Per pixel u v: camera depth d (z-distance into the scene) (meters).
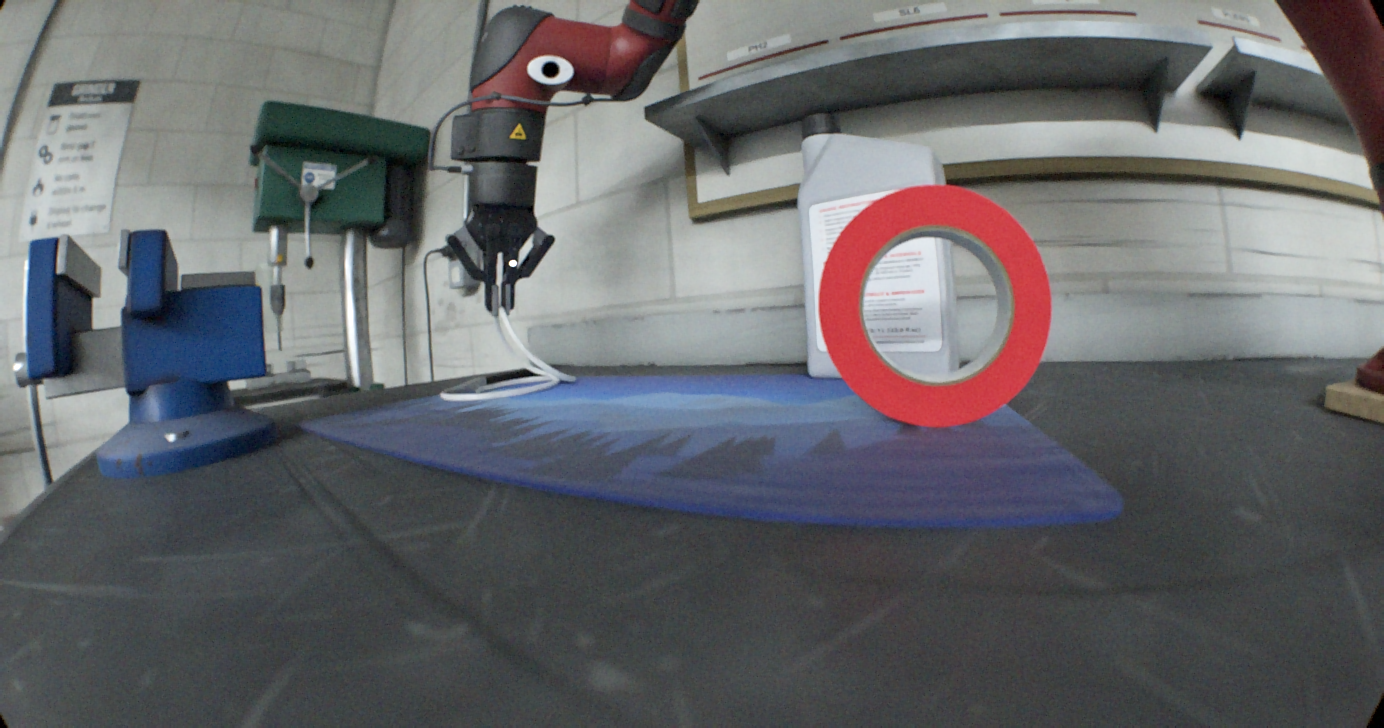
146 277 0.142
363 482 0.170
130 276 0.131
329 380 0.864
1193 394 0.182
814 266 0.399
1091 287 0.380
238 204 0.977
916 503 0.122
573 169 0.777
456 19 1.007
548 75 0.449
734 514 0.134
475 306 0.988
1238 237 0.246
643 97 0.678
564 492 0.161
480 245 0.445
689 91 0.471
